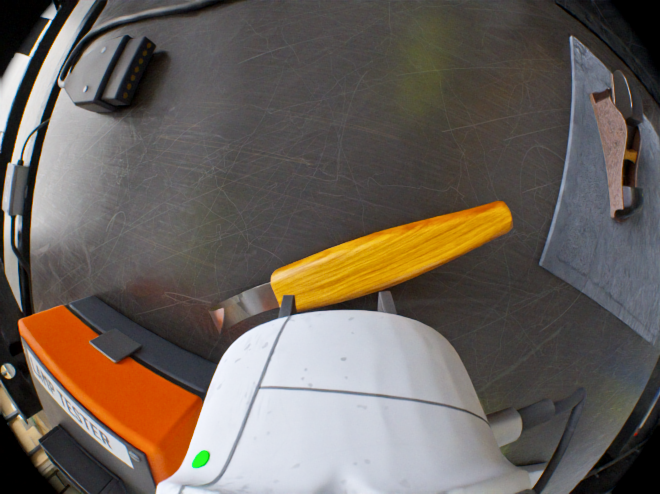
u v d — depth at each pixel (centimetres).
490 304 14.0
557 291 13.6
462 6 12.2
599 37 10.4
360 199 13.9
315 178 14.0
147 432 7.6
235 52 13.5
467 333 14.2
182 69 13.8
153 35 13.6
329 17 13.0
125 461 7.0
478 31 12.3
